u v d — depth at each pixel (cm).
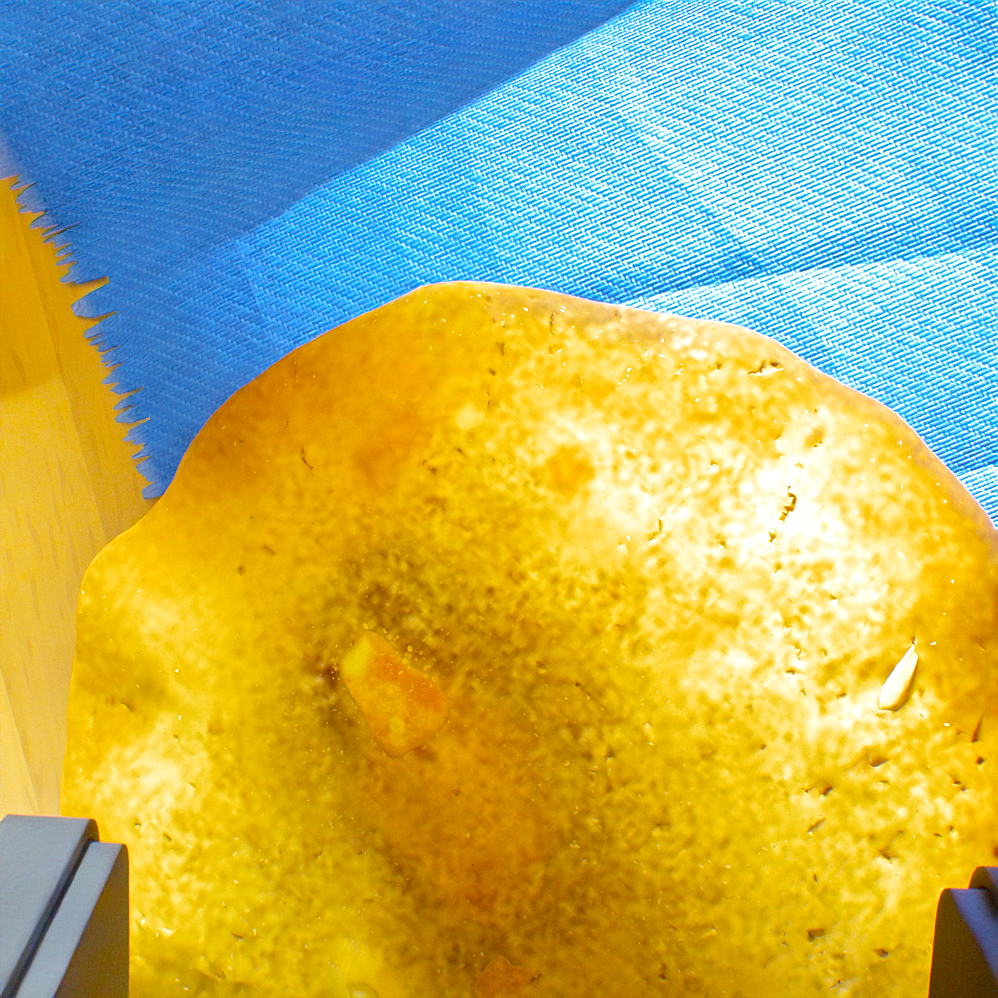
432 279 17.9
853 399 15.8
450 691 15.7
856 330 17.1
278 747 16.0
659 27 17.7
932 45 17.3
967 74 17.2
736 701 15.3
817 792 15.2
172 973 16.2
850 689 15.2
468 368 15.9
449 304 16.1
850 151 17.3
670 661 15.4
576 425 15.7
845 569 15.3
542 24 17.9
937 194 17.1
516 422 15.8
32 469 18.7
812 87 17.4
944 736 15.3
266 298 18.2
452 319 16.1
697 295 17.4
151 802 16.3
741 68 17.6
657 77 17.7
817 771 15.2
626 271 17.6
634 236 17.6
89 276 18.6
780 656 15.3
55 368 18.7
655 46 17.7
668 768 15.4
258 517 16.1
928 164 17.2
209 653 16.1
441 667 15.7
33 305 18.8
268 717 16.0
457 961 15.7
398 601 15.8
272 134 18.2
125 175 18.3
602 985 15.5
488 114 18.0
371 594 15.9
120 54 17.8
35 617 18.5
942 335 17.0
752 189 17.4
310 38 17.8
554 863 15.6
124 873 11.1
